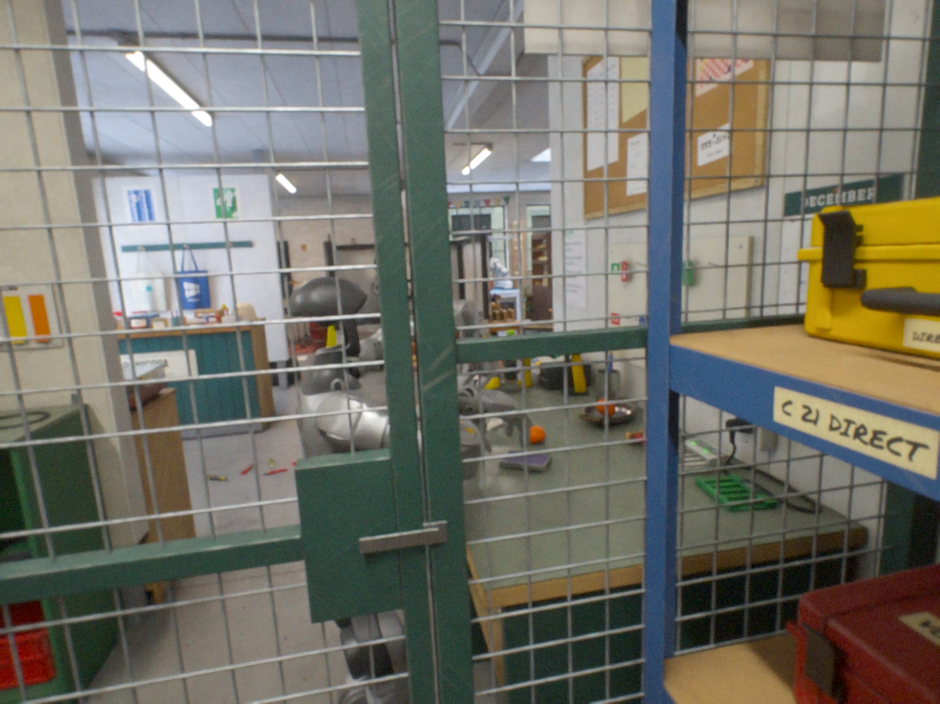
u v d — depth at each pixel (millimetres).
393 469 556
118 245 5228
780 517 855
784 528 685
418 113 498
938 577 511
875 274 389
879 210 382
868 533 818
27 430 496
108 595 1897
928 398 273
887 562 737
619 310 1552
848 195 802
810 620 477
